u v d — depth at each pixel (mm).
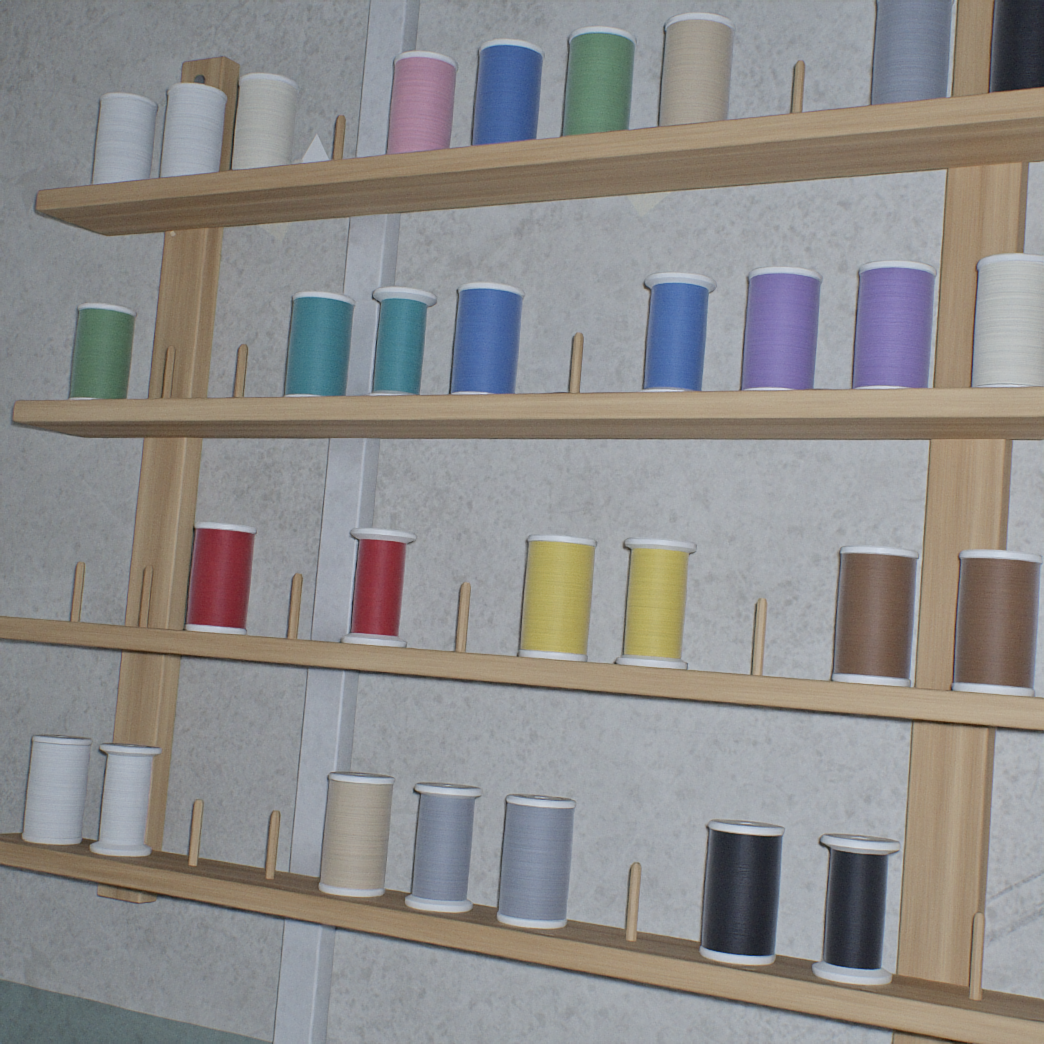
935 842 709
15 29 1080
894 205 768
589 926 773
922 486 746
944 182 757
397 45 904
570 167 784
